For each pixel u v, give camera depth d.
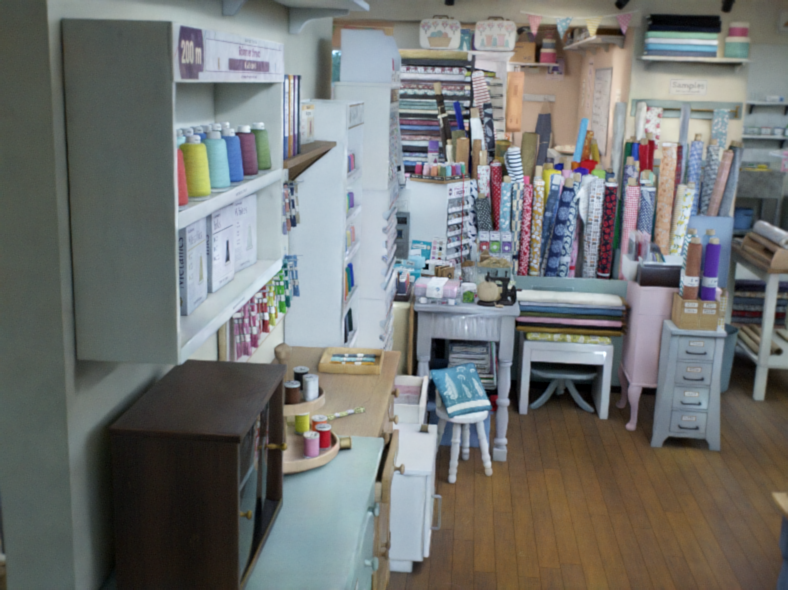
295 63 3.339
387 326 4.154
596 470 4.515
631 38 7.694
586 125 5.945
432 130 6.054
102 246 1.511
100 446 1.686
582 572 3.566
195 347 1.639
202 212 1.642
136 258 1.511
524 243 5.490
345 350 3.229
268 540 1.893
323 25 3.907
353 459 2.309
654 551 3.745
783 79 11.088
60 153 1.464
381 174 3.783
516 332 5.600
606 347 5.130
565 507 4.110
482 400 4.363
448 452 4.677
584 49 9.921
